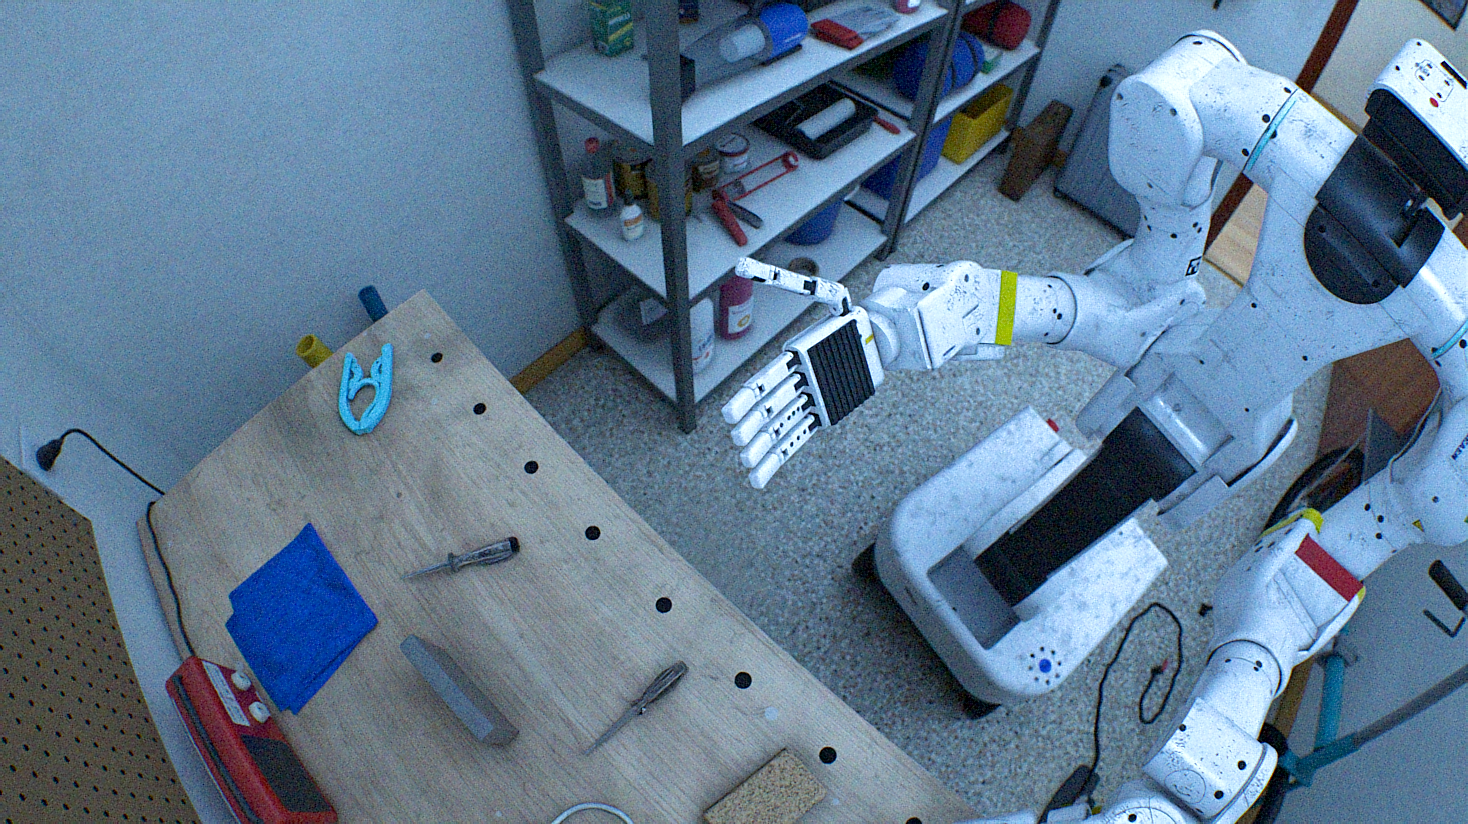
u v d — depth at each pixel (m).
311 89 0.849
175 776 0.388
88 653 0.379
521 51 1.104
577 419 1.791
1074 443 1.801
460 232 1.309
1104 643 1.453
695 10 1.247
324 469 0.727
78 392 0.687
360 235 1.105
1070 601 1.155
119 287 0.732
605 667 0.620
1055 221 2.386
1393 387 1.428
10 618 0.281
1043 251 2.276
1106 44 2.092
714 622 0.654
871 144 1.689
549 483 0.737
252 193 0.868
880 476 1.725
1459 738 0.562
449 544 0.686
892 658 1.443
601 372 1.885
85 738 0.296
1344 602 0.438
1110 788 1.233
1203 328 0.605
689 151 1.030
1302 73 1.549
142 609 0.562
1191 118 0.452
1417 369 1.309
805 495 1.687
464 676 0.587
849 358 0.524
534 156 1.342
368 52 0.891
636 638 0.640
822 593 1.535
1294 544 0.476
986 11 2.054
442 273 1.337
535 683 0.605
